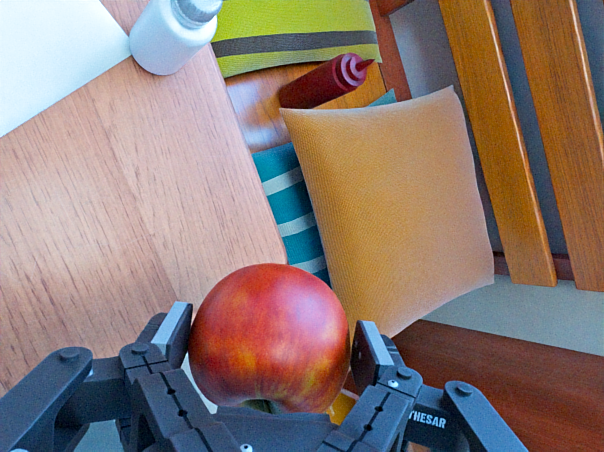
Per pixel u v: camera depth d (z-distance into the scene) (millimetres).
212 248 324
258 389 154
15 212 254
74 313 270
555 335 883
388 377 138
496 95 738
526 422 728
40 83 263
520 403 773
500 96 733
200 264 318
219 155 329
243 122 695
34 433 99
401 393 131
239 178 338
